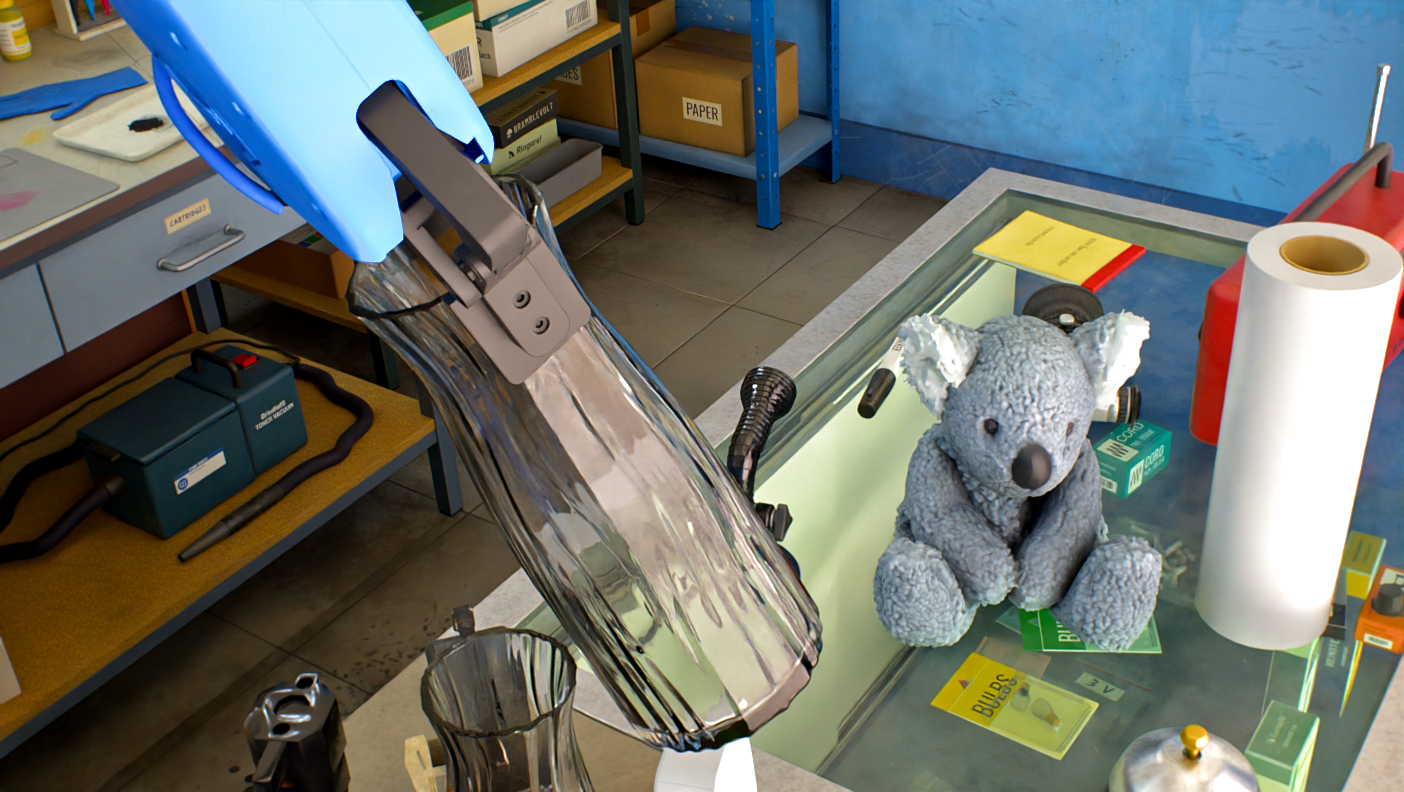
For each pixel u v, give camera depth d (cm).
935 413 96.0
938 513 98.6
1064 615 96.6
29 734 202.9
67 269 188.7
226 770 218.2
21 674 207.1
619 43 328.3
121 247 194.3
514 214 38.0
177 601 218.1
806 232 345.7
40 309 187.1
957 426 94.5
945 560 97.8
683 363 302.4
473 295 42.1
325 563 255.9
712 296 323.8
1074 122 329.0
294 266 303.4
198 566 224.5
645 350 307.0
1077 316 121.1
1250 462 90.0
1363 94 292.6
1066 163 334.7
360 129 38.9
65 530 223.5
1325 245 87.5
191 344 277.7
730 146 347.2
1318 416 86.6
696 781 62.0
